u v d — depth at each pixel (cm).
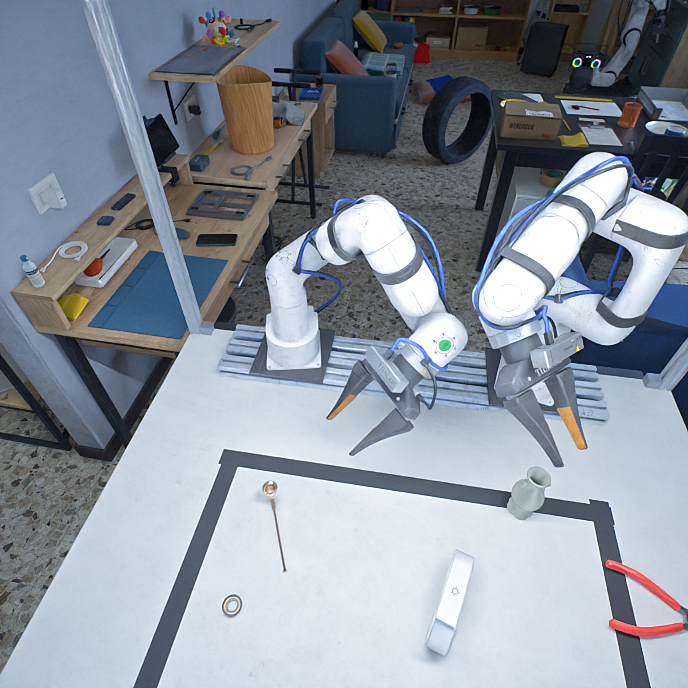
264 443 101.7
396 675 72.5
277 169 216.2
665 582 81.8
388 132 370.2
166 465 98.0
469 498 92.7
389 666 73.4
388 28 470.7
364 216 71.0
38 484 184.9
